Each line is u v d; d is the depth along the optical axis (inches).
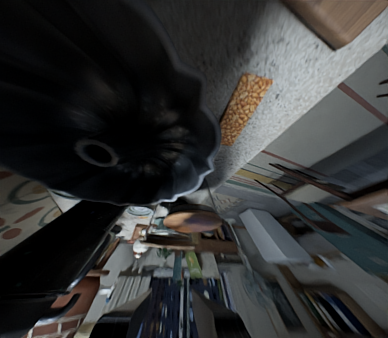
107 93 5.12
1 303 6.33
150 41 2.34
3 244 9.41
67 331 12.07
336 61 4.59
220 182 10.18
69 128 5.84
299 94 5.39
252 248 84.67
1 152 4.18
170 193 6.43
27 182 8.85
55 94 4.51
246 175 53.14
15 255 4.27
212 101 5.59
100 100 5.26
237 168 8.93
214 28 3.98
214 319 3.28
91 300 15.04
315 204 67.52
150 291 4.79
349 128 36.89
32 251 4.44
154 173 8.67
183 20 3.85
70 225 5.68
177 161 7.94
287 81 5.04
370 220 58.12
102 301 39.68
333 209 70.10
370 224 57.75
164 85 4.20
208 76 4.91
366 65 26.09
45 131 5.29
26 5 2.10
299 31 4.03
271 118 6.19
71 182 5.93
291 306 58.43
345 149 42.80
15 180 8.05
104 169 7.57
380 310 47.58
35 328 11.07
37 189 9.87
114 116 5.76
